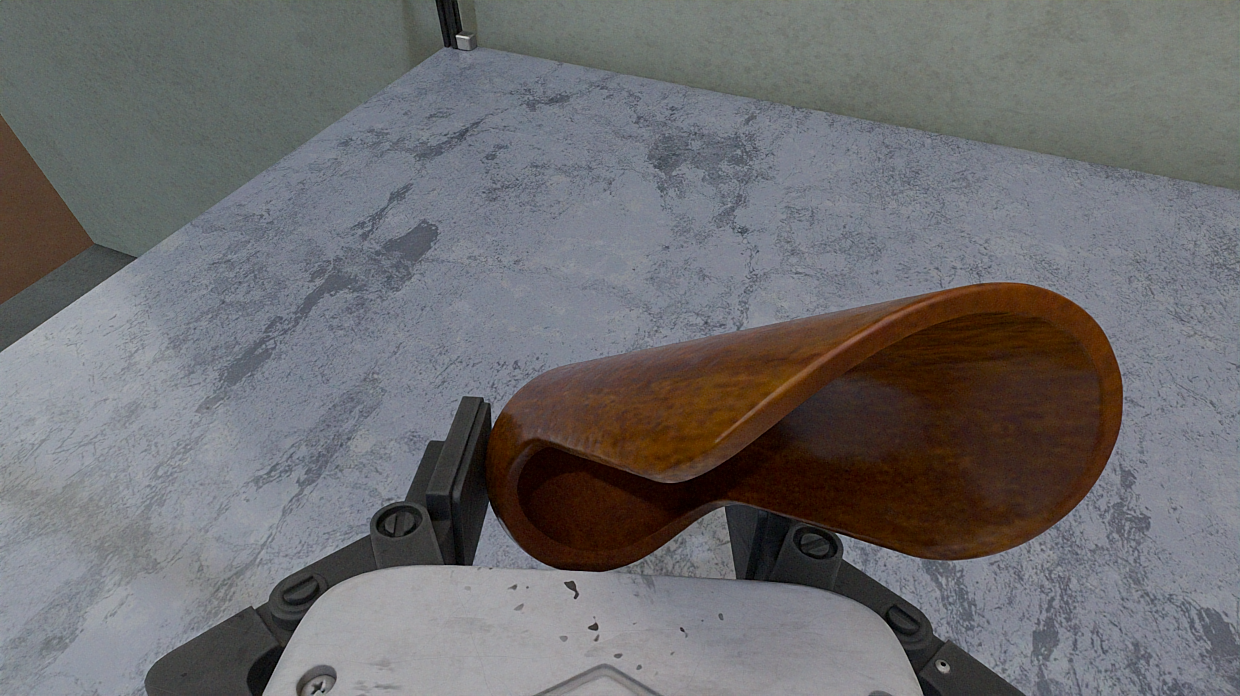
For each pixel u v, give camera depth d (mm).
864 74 758
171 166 1445
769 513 149
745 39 784
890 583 381
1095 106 690
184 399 475
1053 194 641
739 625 108
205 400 475
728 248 588
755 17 763
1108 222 610
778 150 698
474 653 101
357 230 609
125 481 430
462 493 151
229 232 608
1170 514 409
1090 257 577
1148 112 675
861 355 71
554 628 105
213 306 541
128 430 457
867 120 739
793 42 765
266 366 496
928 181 657
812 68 776
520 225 612
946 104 745
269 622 130
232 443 449
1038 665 350
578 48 876
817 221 614
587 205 633
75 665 353
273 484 427
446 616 106
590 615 108
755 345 87
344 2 974
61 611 373
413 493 157
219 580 384
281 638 127
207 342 513
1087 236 596
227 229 611
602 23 840
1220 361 494
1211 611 369
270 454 443
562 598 110
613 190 650
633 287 554
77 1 1203
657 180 661
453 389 480
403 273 567
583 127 732
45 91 1441
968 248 586
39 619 370
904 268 568
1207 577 382
